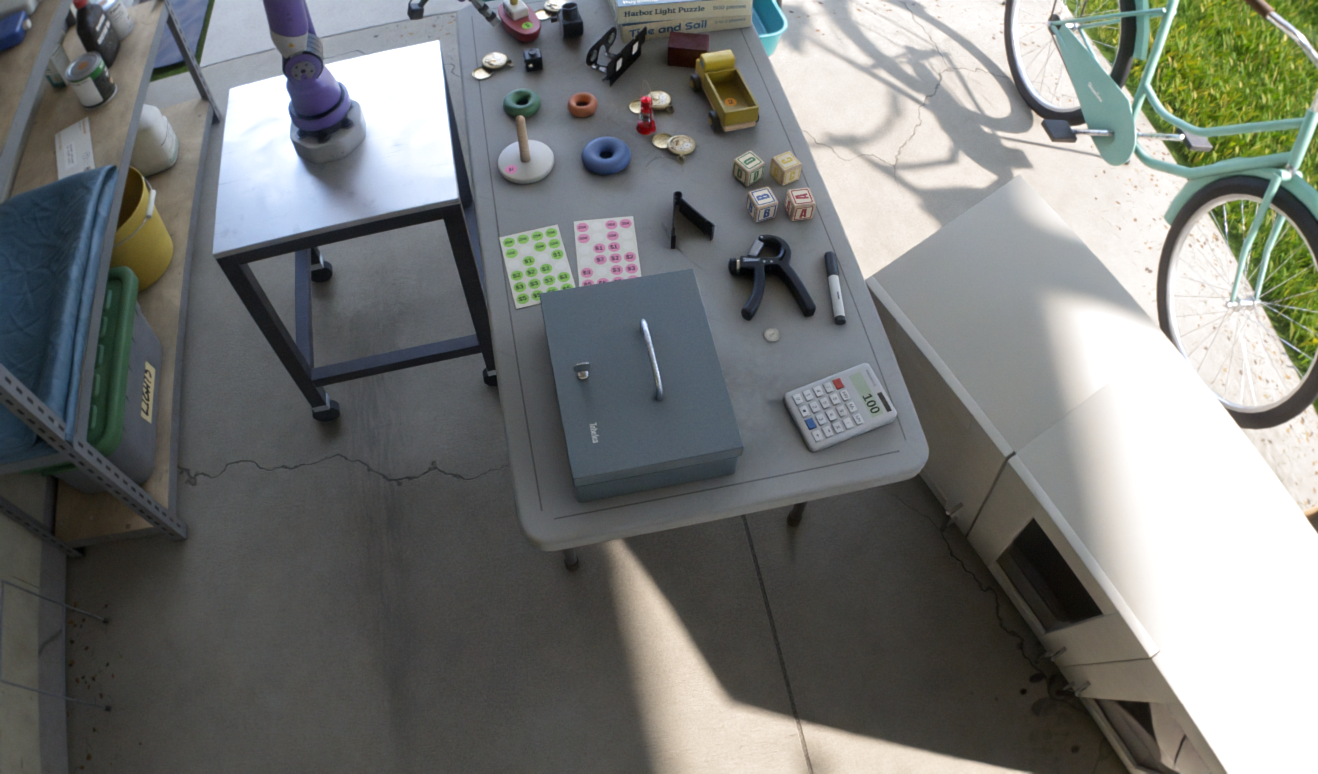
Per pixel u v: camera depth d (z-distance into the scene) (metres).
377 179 1.542
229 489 1.995
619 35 1.693
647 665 1.847
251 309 1.626
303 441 2.062
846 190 2.481
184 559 1.905
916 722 1.798
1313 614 1.098
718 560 1.962
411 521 1.979
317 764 1.708
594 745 1.762
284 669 1.801
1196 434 1.230
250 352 2.175
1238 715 1.088
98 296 1.650
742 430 1.289
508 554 1.952
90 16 1.844
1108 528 1.226
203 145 2.411
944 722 1.798
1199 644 1.137
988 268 1.395
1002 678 1.844
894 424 1.301
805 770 1.748
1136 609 1.179
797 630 1.891
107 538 1.833
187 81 2.680
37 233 1.679
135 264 2.049
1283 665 1.089
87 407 1.543
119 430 1.671
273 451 2.047
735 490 1.245
